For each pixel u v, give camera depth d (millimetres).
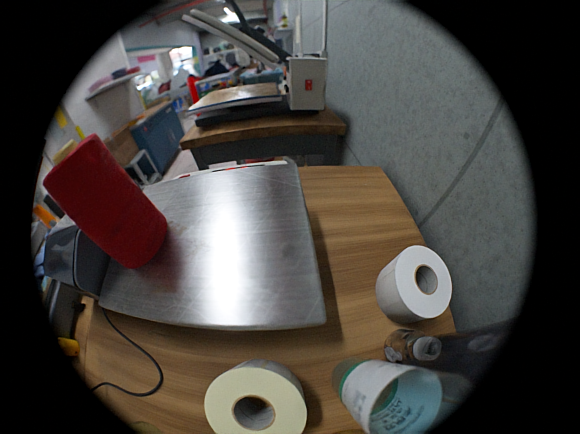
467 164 162
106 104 1012
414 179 305
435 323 179
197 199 213
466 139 151
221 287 144
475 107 113
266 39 418
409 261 187
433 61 146
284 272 152
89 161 75
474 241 164
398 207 322
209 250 167
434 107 195
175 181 242
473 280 159
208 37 4207
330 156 729
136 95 1461
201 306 133
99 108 932
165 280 147
